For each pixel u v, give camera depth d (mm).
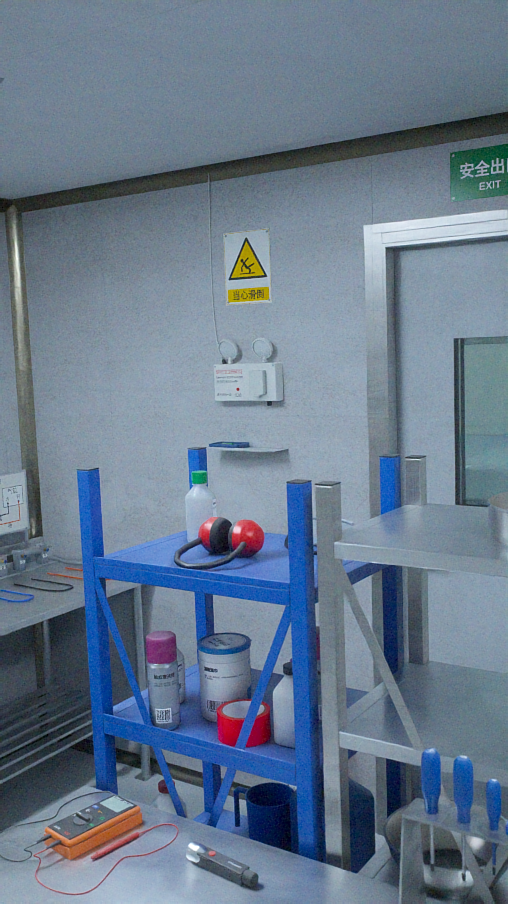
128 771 3768
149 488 3624
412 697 1772
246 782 3528
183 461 3511
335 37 1932
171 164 3197
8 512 3787
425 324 2958
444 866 1797
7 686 3927
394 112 2585
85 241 3656
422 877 1476
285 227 3135
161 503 3599
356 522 3119
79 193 3624
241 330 3288
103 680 1961
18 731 3487
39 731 3479
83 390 3761
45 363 3866
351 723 1662
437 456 2990
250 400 3241
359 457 3082
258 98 2386
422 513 1820
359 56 2067
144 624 3728
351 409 3077
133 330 3572
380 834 3209
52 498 3941
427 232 2847
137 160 3108
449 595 3025
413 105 2516
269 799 2176
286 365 3200
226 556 1942
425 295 2946
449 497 2983
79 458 3821
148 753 3700
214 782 2323
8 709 3729
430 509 1860
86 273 3674
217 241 3300
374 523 1739
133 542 3707
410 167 2859
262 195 3171
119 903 1557
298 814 1702
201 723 1928
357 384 3053
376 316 2978
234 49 1986
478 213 2750
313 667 1667
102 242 3607
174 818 1832
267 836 2074
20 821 3396
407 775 3195
